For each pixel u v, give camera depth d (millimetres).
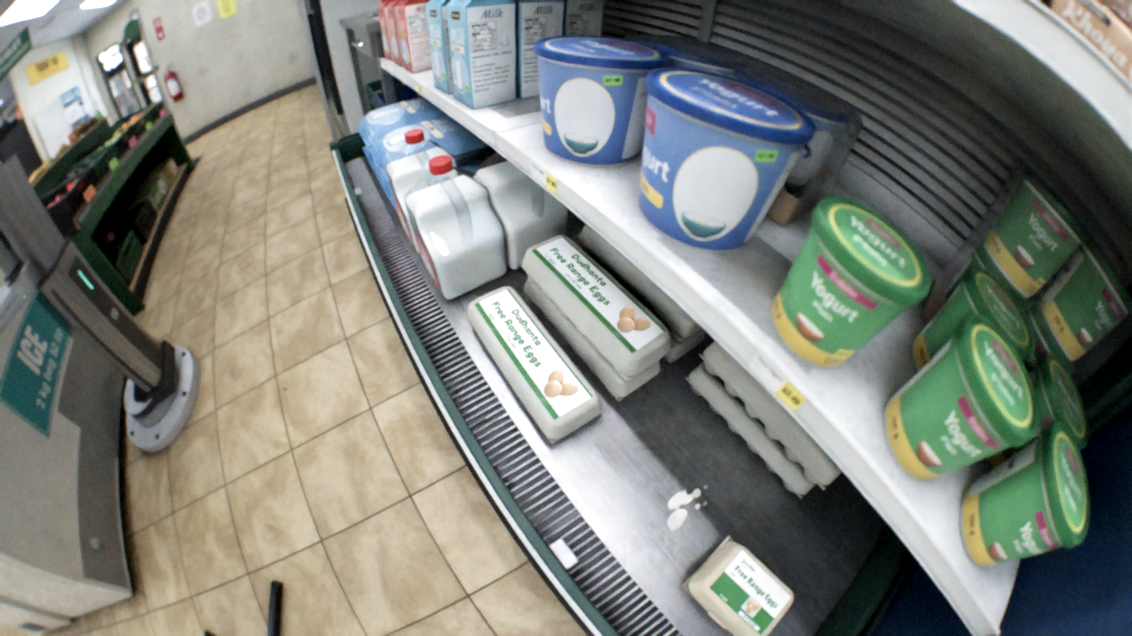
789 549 459
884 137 411
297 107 2818
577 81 361
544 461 559
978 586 125
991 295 199
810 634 358
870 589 344
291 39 2802
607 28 770
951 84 266
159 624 363
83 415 502
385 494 840
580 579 444
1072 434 98
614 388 595
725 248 356
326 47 1528
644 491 533
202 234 1506
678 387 654
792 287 271
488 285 786
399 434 953
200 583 529
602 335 556
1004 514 123
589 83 359
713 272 344
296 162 1978
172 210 1691
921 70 306
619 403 630
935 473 185
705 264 351
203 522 656
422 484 871
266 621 535
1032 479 107
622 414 617
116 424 683
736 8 498
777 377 281
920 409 196
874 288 192
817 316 246
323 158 1985
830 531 470
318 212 1597
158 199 1510
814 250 236
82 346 589
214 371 992
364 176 1078
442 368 650
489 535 804
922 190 395
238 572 599
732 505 515
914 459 198
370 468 879
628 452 574
